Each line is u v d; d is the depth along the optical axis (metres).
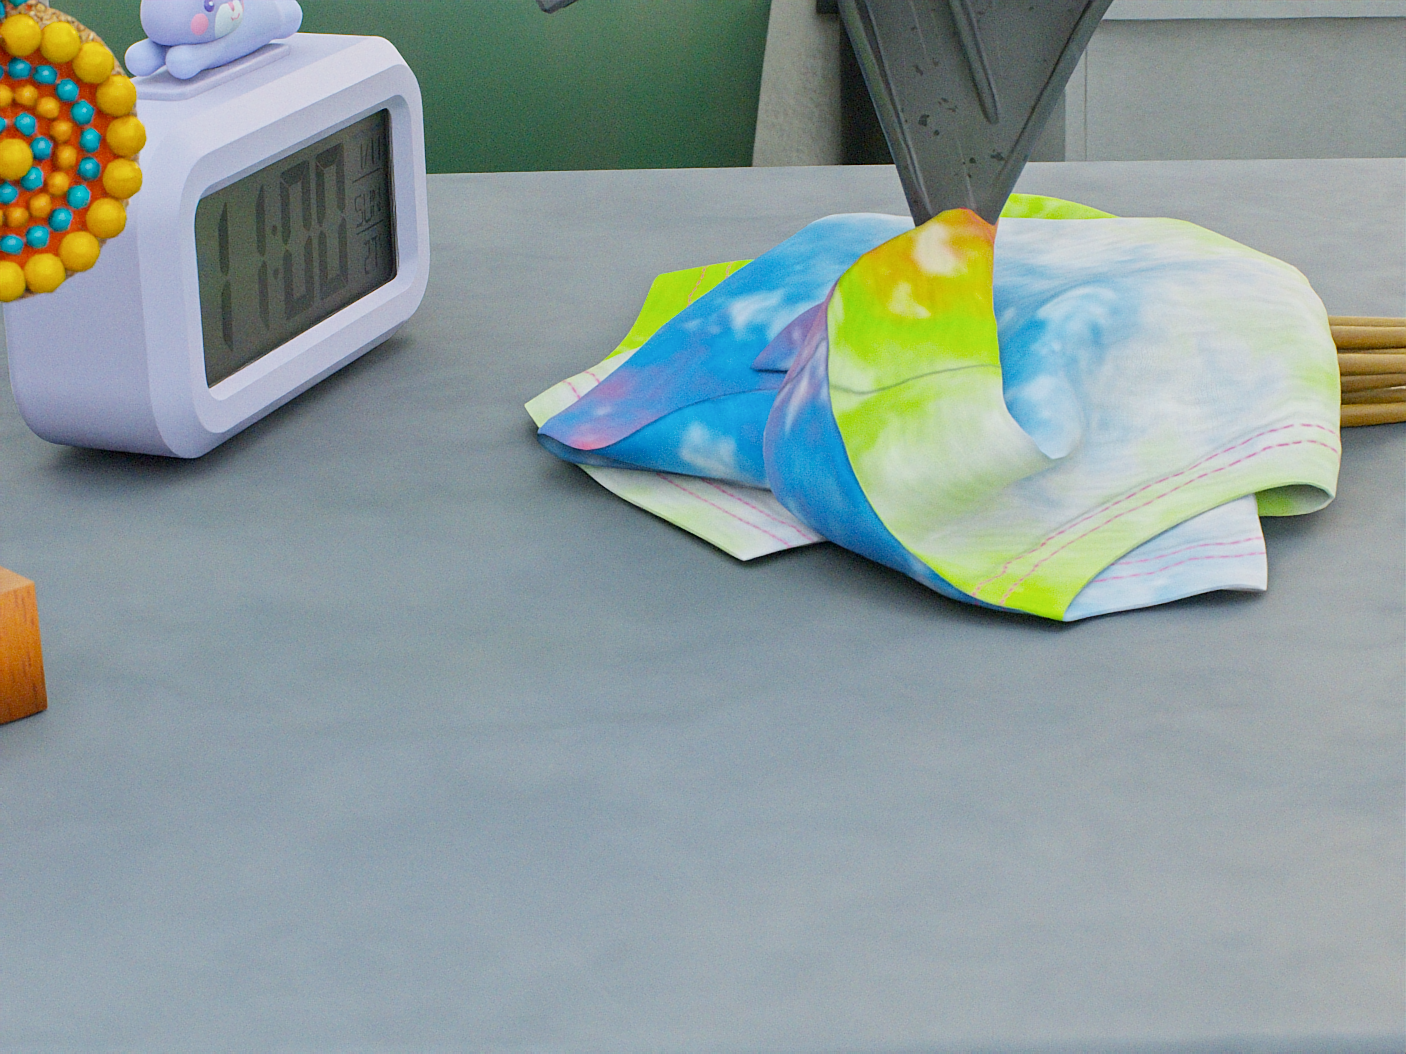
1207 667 0.646
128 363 0.751
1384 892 0.553
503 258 0.933
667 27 2.075
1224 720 0.622
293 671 0.656
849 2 0.737
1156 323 0.733
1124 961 0.534
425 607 0.687
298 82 0.795
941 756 0.610
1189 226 0.813
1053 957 0.536
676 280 0.872
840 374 0.716
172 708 0.641
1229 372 0.736
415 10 1.985
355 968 0.539
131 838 0.586
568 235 0.954
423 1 1.986
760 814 0.589
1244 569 0.680
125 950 0.546
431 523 0.733
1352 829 0.576
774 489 0.711
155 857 0.579
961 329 0.730
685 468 0.734
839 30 2.492
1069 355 0.719
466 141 2.031
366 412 0.808
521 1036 0.516
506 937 0.548
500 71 2.018
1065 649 0.656
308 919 0.555
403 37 1.991
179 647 0.670
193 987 0.534
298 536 0.728
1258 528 0.696
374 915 0.556
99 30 2.034
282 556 0.717
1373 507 0.727
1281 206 0.964
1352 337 0.774
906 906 0.554
